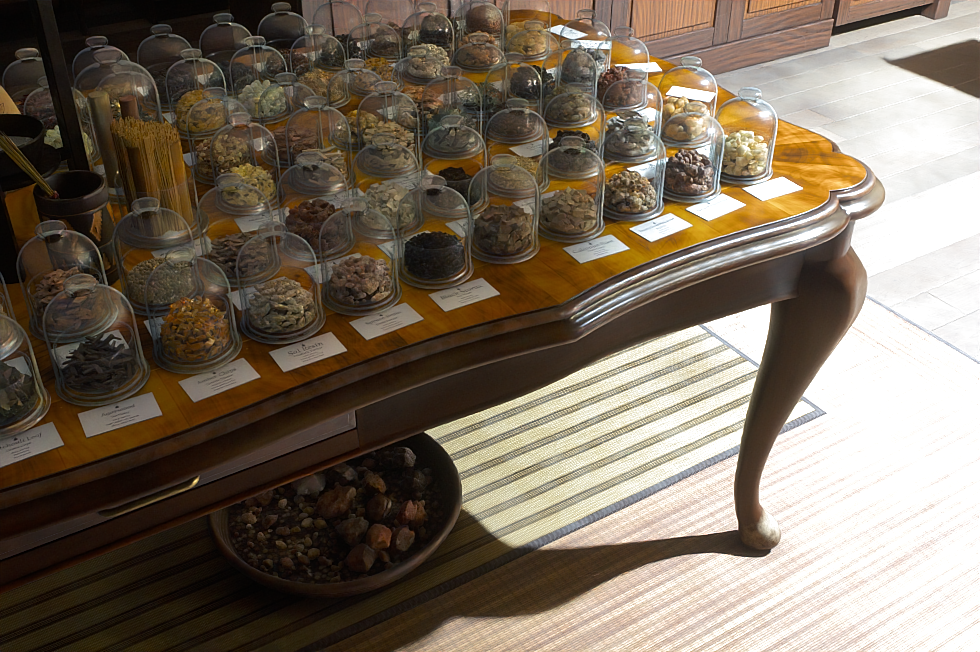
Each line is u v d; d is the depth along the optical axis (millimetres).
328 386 1132
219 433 1071
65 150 1348
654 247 1366
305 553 1906
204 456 1061
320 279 1295
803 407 2315
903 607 1862
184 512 1181
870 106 3717
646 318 1461
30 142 1260
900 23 4449
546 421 2271
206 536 1988
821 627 1825
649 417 2284
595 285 1290
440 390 1305
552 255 1348
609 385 2376
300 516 1976
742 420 2278
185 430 1063
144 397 1103
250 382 1127
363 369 1153
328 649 1781
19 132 1334
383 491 2017
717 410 2305
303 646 1781
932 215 3061
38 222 1411
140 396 1104
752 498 1909
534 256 1345
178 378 1132
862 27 4405
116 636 1796
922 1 4410
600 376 2404
